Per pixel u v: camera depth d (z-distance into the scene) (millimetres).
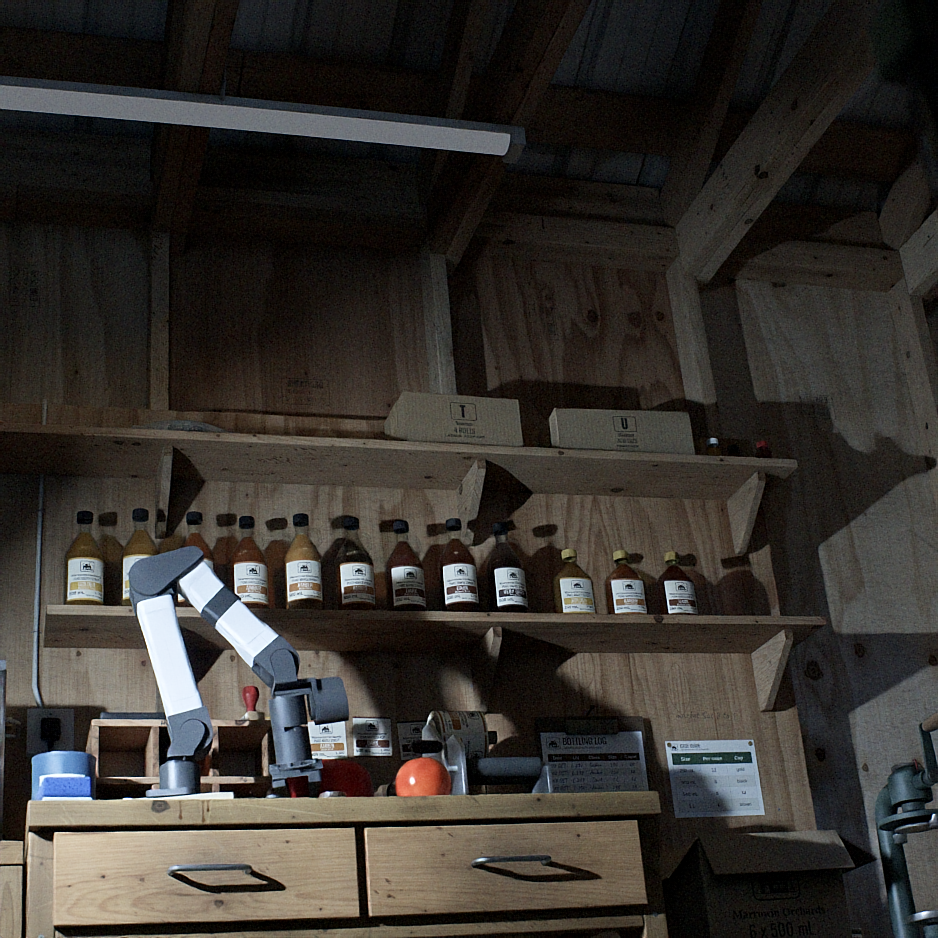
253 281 3516
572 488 3363
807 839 2690
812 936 2631
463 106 3494
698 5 3665
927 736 2675
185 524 3113
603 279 3799
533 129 3725
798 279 3947
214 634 2936
